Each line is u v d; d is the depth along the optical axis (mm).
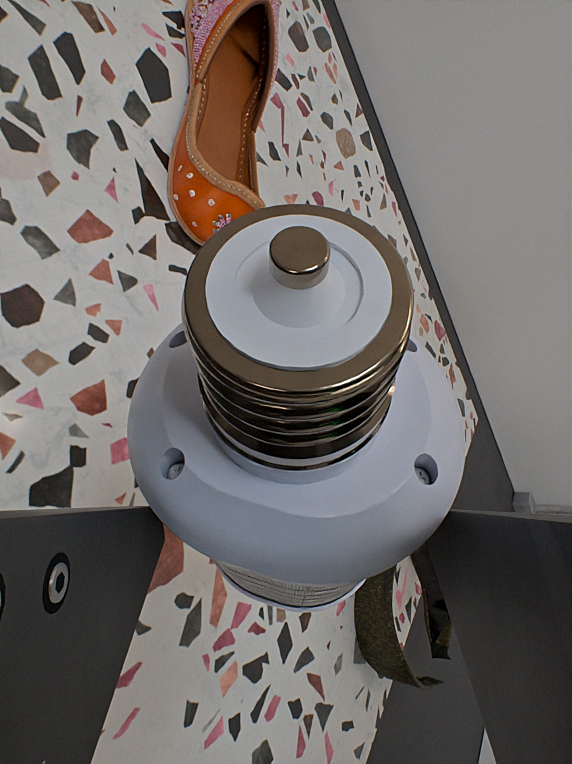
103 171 300
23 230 259
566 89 510
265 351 67
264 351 67
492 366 725
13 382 246
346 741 411
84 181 290
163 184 335
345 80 552
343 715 412
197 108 342
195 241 348
